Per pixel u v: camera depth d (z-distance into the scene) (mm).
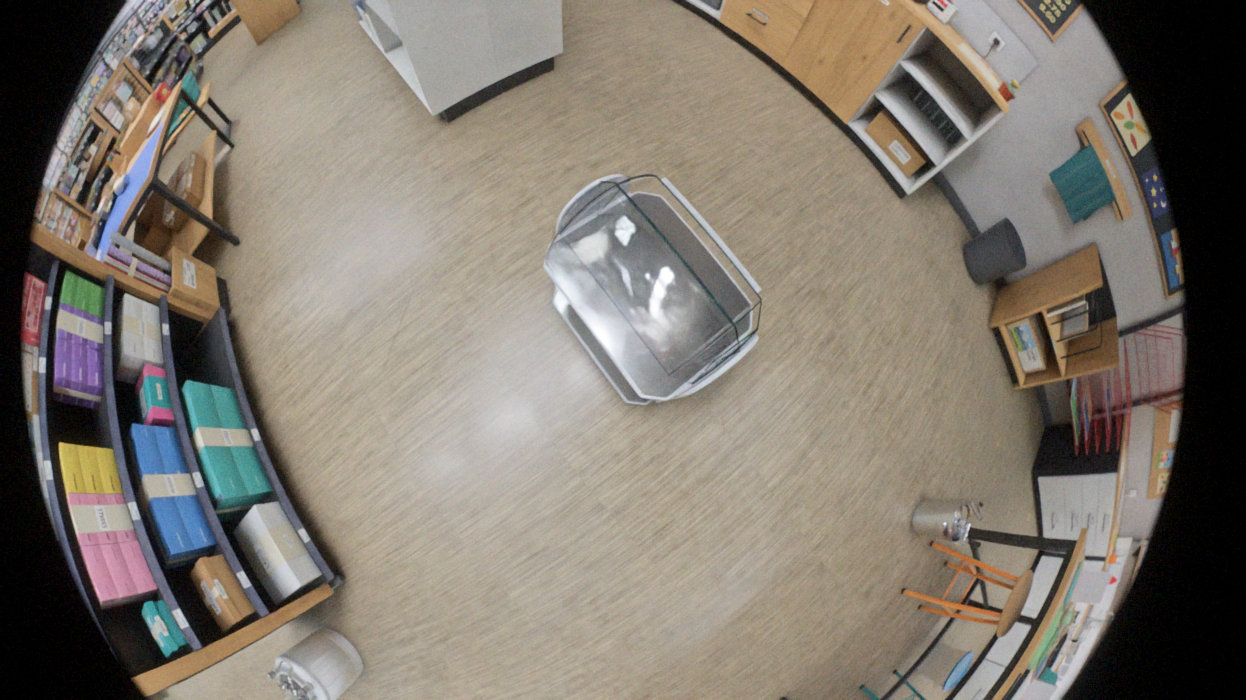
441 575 1008
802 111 1526
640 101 1446
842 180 1439
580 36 1550
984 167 1149
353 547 995
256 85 1487
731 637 1002
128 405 459
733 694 932
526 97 1422
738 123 1457
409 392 1136
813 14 1083
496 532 1059
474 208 1287
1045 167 722
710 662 975
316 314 1167
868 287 1323
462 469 1096
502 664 939
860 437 1185
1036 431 1245
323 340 1148
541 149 1357
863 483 1147
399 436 1102
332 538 992
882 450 1178
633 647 986
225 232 1080
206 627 342
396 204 1278
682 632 1006
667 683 948
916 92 1149
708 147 1408
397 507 1048
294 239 1227
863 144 1467
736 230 1327
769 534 1098
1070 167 518
